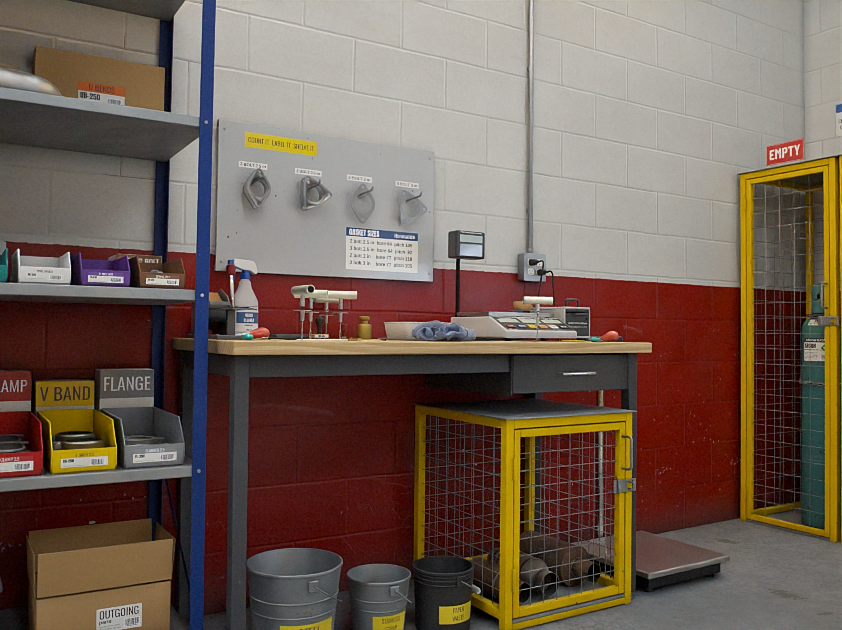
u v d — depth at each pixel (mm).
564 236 3337
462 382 2677
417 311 2943
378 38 2880
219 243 2530
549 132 3306
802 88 4284
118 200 2387
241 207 2572
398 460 2885
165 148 2265
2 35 2227
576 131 3387
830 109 4160
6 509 2207
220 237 2533
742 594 2753
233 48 2589
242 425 1989
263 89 2641
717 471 3831
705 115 3842
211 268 2535
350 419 2786
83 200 2335
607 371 2664
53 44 2298
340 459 2762
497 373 2509
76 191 2325
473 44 3107
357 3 2837
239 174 2570
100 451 1895
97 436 2150
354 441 2792
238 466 1981
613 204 3494
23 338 2241
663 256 3659
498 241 3150
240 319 2453
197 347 2003
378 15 2882
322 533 2719
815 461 3657
